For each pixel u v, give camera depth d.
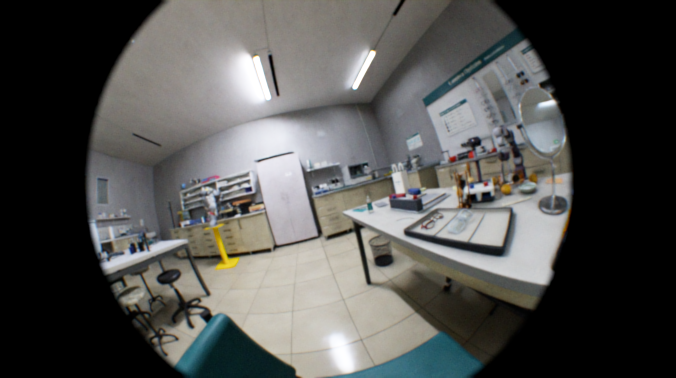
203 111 1.923
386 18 0.983
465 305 0.332
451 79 1.194
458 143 1.534
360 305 0.789
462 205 0.364
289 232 2.628
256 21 0.786
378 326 0.531
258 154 3.057
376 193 2.736
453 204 0.470
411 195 0.972
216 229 1.895
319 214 2.507
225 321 0.090
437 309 0.452
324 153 3.330
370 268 1.283
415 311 0.535
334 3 0.765
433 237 0.289
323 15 0.956
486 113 0.893
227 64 1.259
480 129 1.076
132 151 1.009
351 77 2.475
